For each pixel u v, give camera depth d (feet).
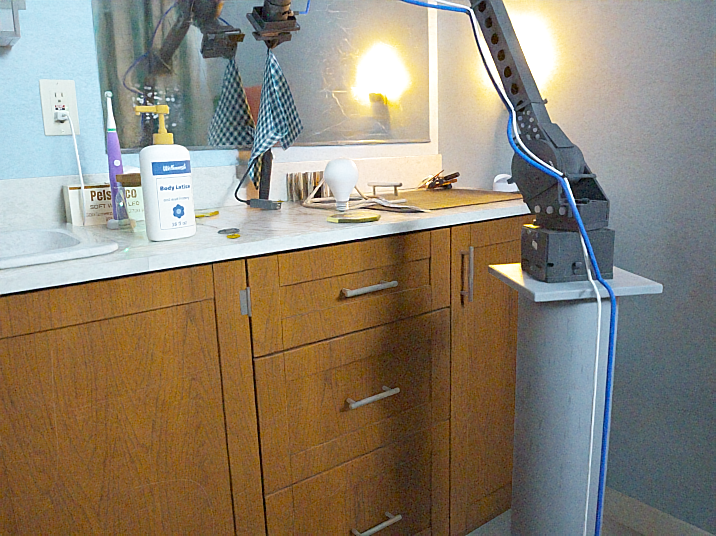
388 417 3.904
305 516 3.610
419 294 3.890
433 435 4.178
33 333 2.537
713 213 4.153
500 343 4.522
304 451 3.507
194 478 3.113
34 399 2.577
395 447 3.965
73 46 4.009
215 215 4.209
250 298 3.139
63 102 4.007
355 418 3.739
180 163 3.136
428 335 3.998
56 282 2.484
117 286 2.708
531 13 5.082
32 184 3.930
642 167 4.518
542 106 2.737
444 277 4.008
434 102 6.101
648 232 4.558
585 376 2.604
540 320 2.629
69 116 3.826
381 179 5.746
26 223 3.942
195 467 3.108
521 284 2.570
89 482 2.776
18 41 3.803
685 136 4.226
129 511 2.918
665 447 4.696
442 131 6.136
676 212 4.362
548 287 2.504
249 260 3.101
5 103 3.814
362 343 3.654
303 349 3.393
